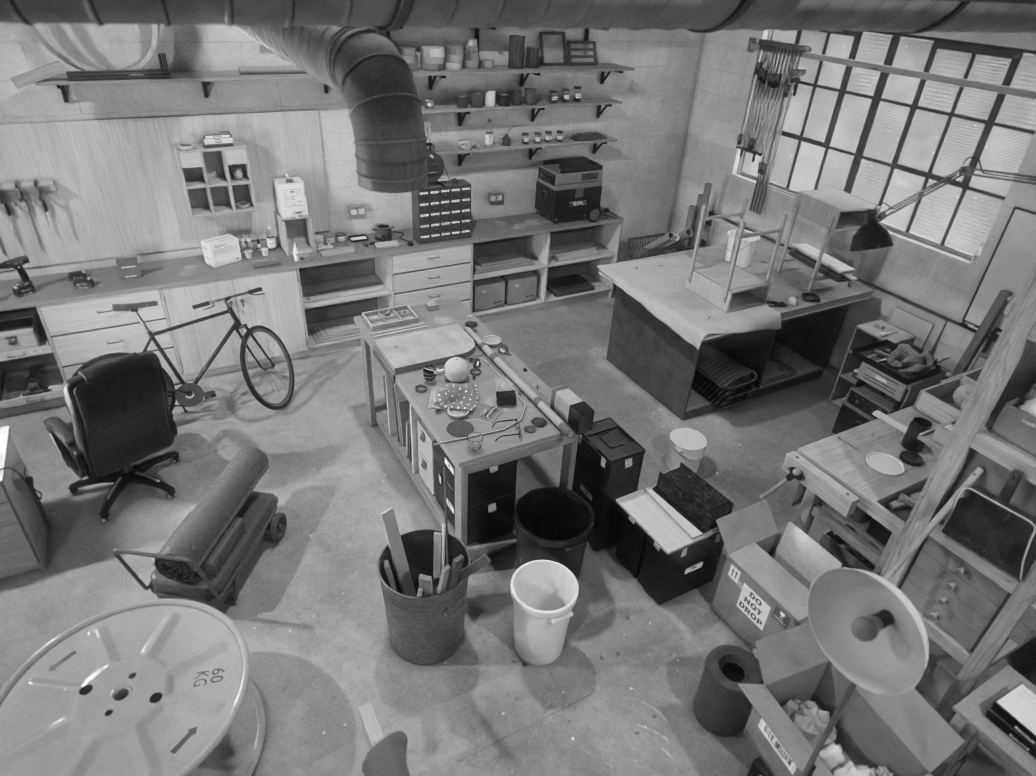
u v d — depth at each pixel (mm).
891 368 4902
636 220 7602
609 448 3923
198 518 3600
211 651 2969
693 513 3729
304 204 5519
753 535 3733
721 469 4960
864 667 1709
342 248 5805
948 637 3128
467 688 3381
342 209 5907
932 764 2611
